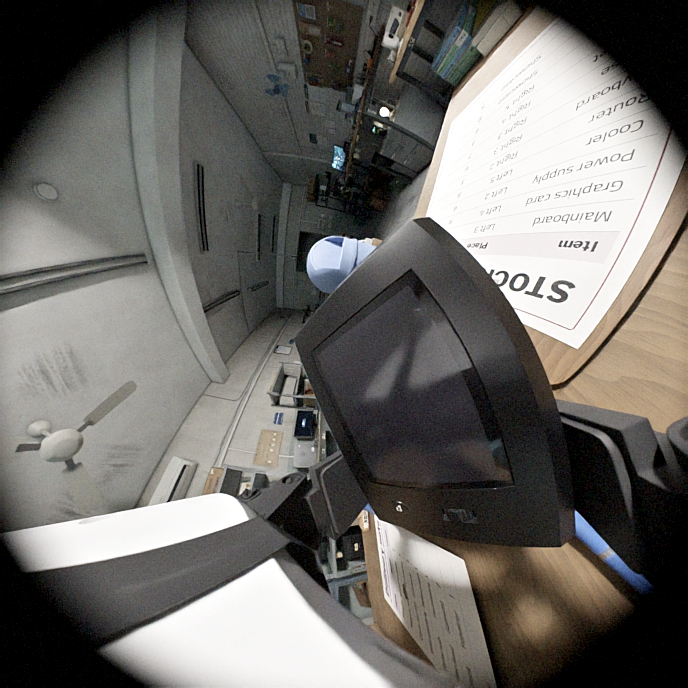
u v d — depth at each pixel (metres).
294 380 2.529
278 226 3.343
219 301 1.876
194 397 1.487
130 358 0.605
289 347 3.294
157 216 0.481
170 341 1.071
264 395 2.079
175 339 1.143
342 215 3.422
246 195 1.596
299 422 1.752
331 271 0.764
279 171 2.015
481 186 0.060
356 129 0.551
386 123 0.451
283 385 2.364
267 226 2.764
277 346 3.206
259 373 2.392
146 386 0.762
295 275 4.528
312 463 1.280
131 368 0.614
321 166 1.787
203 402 1.572
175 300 0.992
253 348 2.926
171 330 1.070
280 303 5.060
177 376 1.192
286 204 2.957
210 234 1.276
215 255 1.522
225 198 1.223
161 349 0.953
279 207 2.959
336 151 1.306
